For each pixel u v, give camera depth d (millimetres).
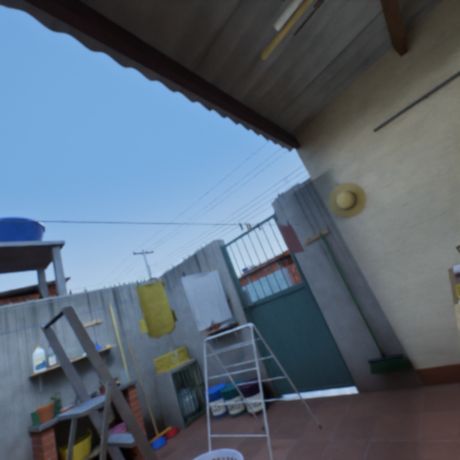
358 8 1796
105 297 3798
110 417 3046
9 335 2879
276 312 3042
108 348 3327
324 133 2646
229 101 1897
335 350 2591
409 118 2183
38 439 2463
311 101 2510
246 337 3262
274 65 1962
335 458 1692
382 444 1650
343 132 2526
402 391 2154
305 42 1856
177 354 3767
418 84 2145
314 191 2709
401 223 2214
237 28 1569
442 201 2040
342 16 1830
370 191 2369
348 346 2481
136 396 3093
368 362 2303
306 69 2137
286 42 1781
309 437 2033
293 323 2901
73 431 1449
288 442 2079
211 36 1544
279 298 3017
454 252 1991
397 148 2237
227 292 3472
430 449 1465
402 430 1702
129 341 3739
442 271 2036
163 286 2784
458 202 1979
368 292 2373
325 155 2638
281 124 2568
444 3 2041
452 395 1852
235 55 1753
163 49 1490
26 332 2992
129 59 1459
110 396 1269
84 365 3228
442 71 2046
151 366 3787
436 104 2068
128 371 3543
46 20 1169
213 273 3393
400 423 1777
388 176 2278
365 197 2391
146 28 1367
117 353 3554
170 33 1436
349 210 2474
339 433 1934
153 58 1380
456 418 1619
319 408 2422
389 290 2267
